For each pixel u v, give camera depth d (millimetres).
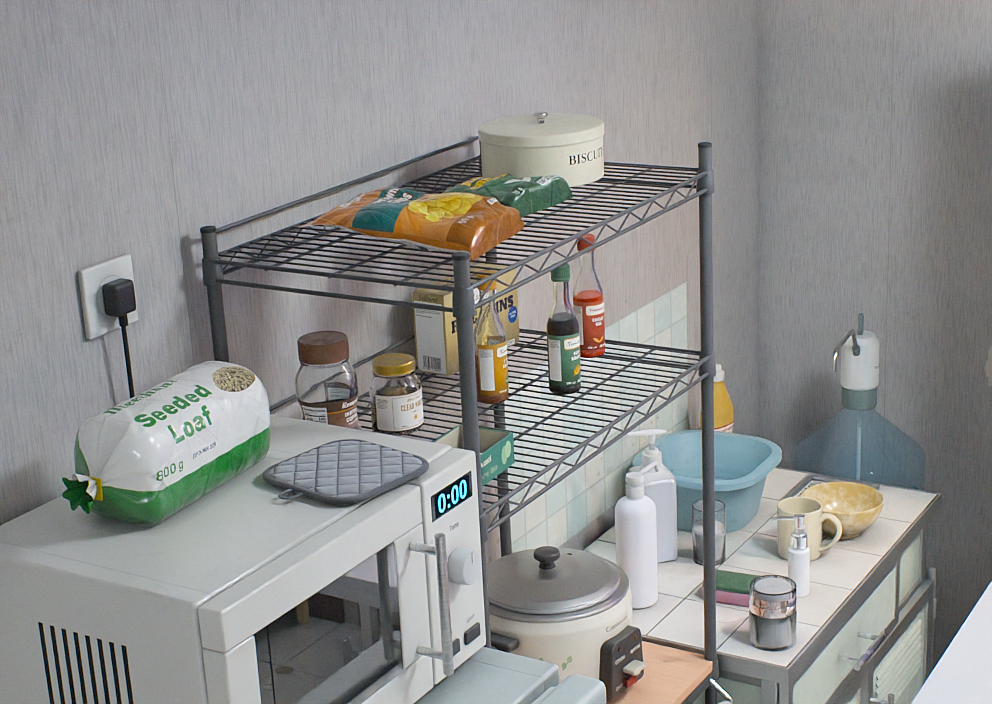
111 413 1766
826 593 2923
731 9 3463
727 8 3446
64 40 1927
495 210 2105
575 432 3107
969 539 3680
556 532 3091
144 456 1732
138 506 1745
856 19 3475
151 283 2098
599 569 2634
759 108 3642
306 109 2318
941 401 3621
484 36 2679
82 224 1986
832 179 3603
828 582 2962
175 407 1791
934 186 3491
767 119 3640
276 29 2243
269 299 2300
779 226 3698
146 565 1679
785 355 3782
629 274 3216
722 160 3517
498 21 2709
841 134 3563
